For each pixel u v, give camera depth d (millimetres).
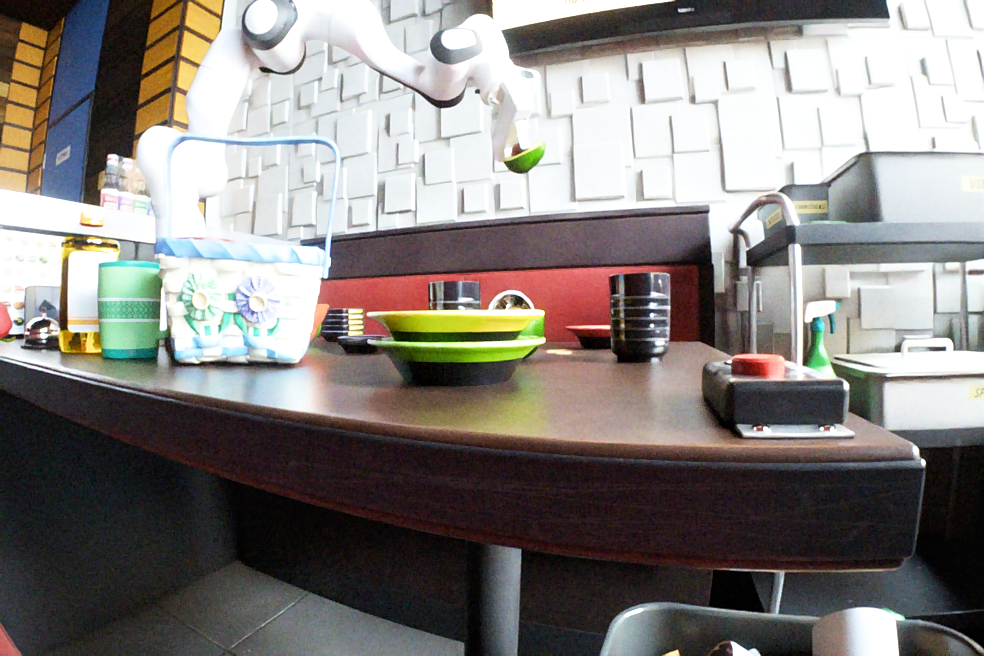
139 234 1178
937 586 723
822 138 1156
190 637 1037
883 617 278
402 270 1619
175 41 1981
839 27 1114
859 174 806
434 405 269
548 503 185
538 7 1457
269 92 2133
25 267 886
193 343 447
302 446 242
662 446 170
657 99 1385
